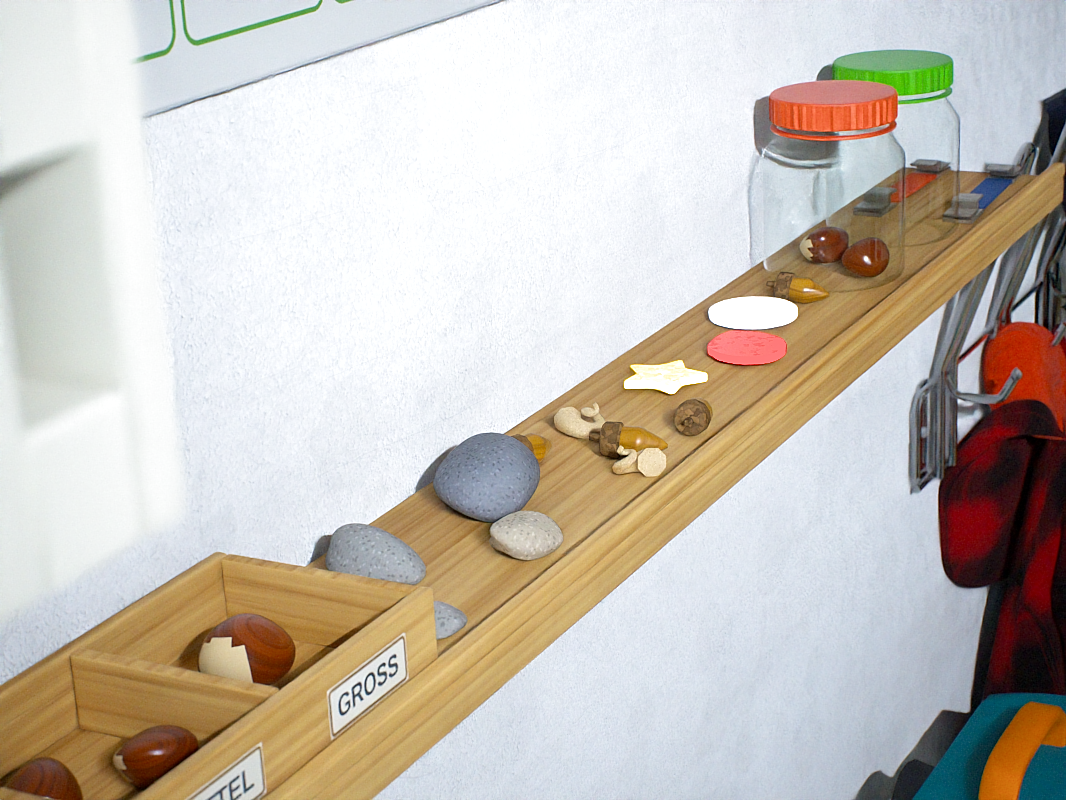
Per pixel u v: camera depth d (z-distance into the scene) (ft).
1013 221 4.485
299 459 2.930
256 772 2.285
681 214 3.950
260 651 2.516
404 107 3.072
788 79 4.337
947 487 5.491
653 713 4.077
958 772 4.745
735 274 4.209
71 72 0.769
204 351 2.716
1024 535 5.636
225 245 2.734
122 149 0.798
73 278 0.813
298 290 2.889
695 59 3.936
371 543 2.839
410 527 3.058
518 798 3.618
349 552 2.842
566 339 3.590
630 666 3.973
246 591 2.691
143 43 2.499
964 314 5.196
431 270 3.183
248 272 2.779
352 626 2.629
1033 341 5.629
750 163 4.205
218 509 2.776
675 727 4.184
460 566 2.918
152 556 2.670
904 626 5.411
